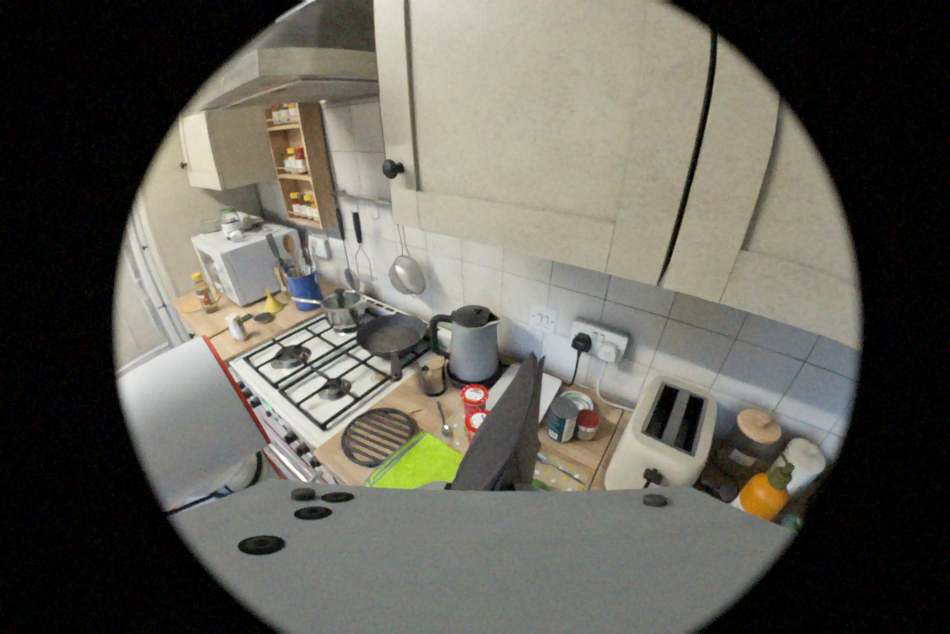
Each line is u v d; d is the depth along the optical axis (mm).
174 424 198
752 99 266
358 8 606
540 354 1021
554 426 785
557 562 52
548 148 419
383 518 69
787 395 650
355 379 1028
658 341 781
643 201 377
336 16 550
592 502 82
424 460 754
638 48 308
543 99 391
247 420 236
